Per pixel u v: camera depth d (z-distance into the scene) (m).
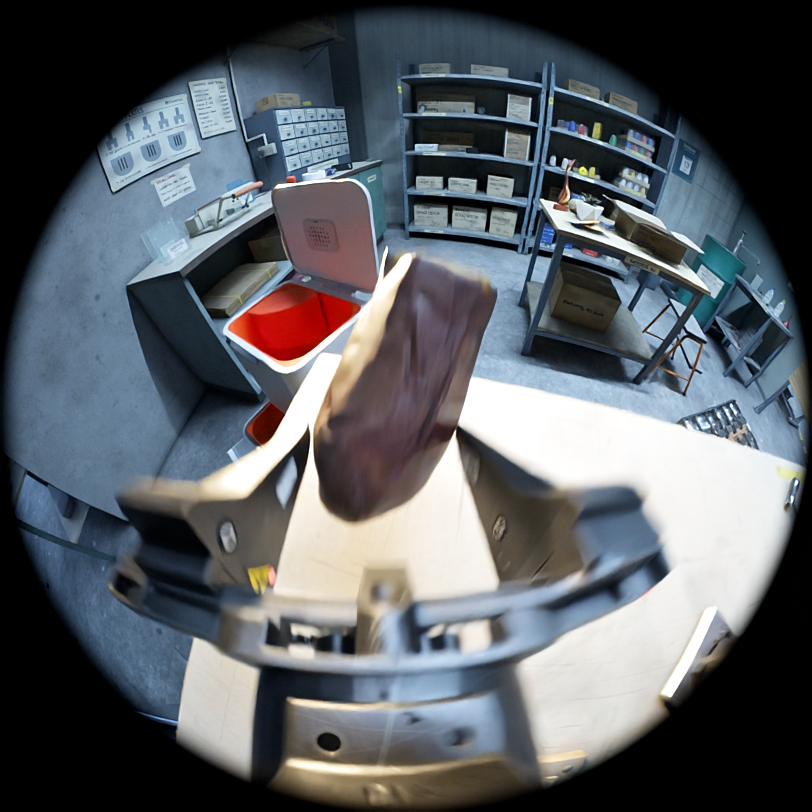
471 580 0.159
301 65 0.907
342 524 0.186
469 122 1.622
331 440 0.106
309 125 1.165
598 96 0.800
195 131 0.669
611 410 0.227
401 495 0.111
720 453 0.182
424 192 2.029
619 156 1.338
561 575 0.053
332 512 0.112
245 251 1.453
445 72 1.043
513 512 0.079
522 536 0.074
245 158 1.100
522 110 1.192
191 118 0.582
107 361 0.766
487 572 0.161
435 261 0.105
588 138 1.134
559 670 0.112
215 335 0.943
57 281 0.394
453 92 1.376
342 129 1.499
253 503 0.072
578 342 1.284
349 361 0.119
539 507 0.066
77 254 0.445
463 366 0.119
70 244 0.388
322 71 1.121
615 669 0.100
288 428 0.234
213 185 1.000
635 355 1.196
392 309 0.109
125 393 0.899
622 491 0.052
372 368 0.108
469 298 0.110
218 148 0.878
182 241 0.722
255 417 0.904
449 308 0.106
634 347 1.224
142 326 0.926
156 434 1.127
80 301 0.544
